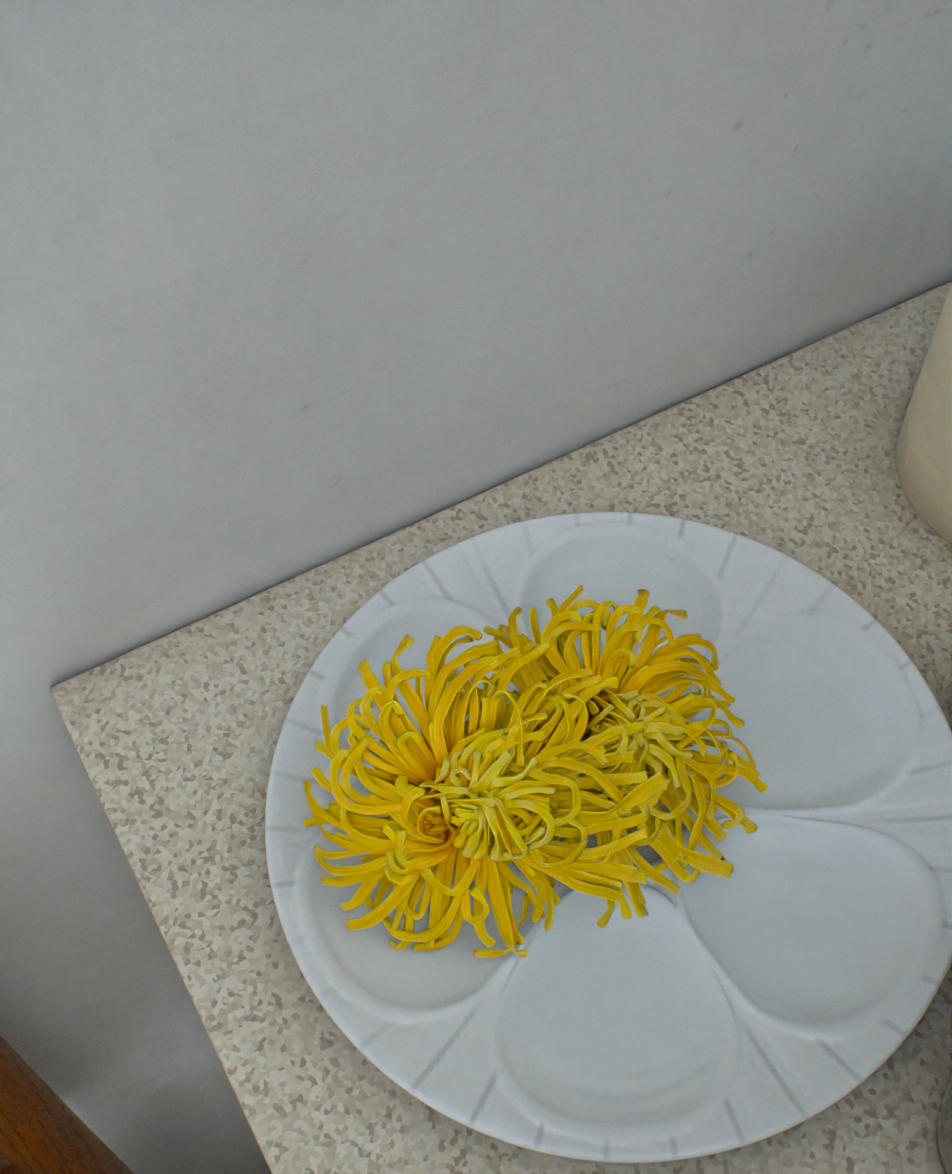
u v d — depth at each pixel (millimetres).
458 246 479
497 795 434
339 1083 466
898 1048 473
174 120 385
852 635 528
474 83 428
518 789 431
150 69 370
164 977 813
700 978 470
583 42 438
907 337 637
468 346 522
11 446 445
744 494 591
